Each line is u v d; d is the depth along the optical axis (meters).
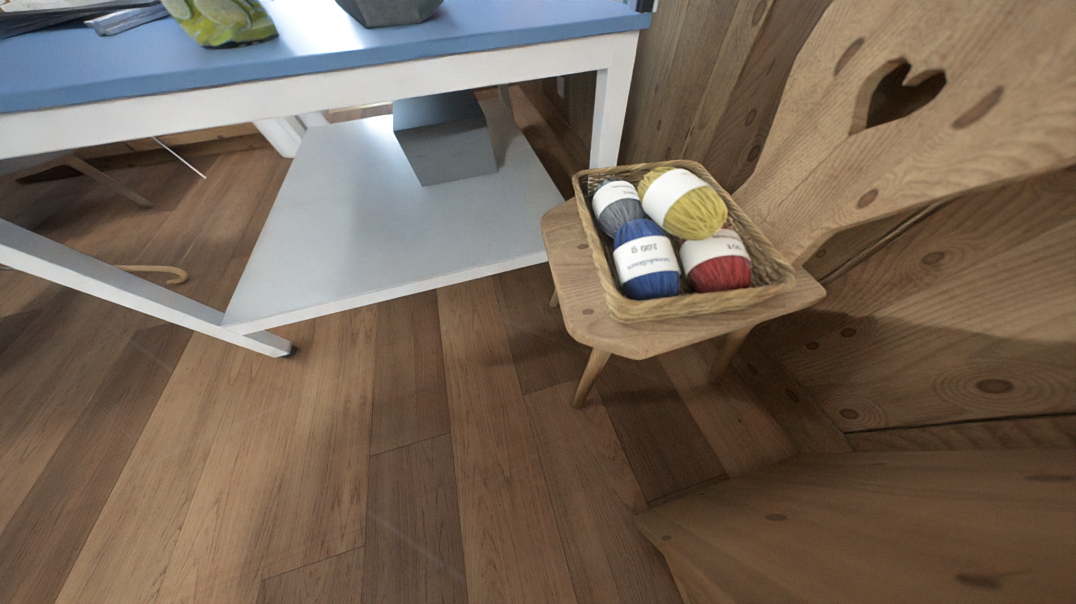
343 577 0.577
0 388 0.864
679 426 0.718
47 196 1.544
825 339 0.547
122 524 0.646
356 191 1.027
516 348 0.870
